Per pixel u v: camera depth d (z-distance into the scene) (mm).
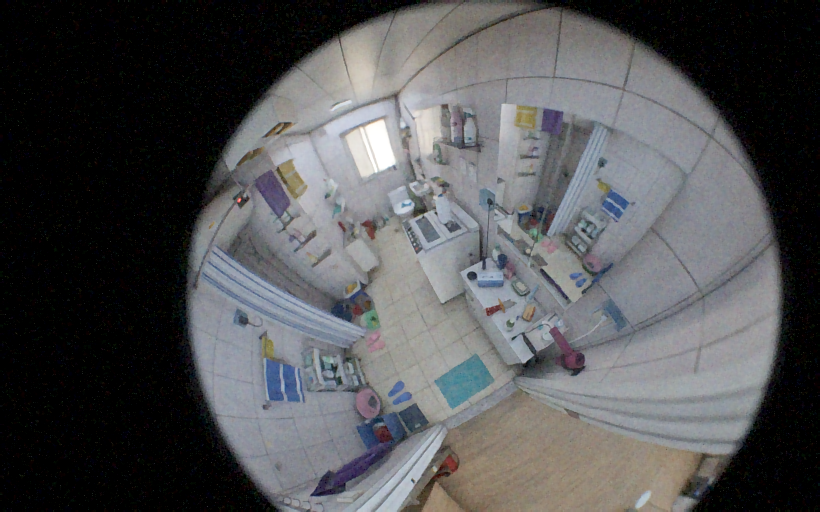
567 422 1321
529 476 1020
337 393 1075
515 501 838
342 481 230
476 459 1151
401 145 1752
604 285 559
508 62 196
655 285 345
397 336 1777
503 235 910
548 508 724
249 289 297
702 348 119
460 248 1299
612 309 565
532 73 202
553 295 732
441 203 1083
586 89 156
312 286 1410
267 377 344
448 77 404
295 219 780
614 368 404
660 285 327
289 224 753
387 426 1052
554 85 205
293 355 752
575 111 243
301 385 624
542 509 727
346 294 1756
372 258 2033
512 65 203
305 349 941
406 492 337
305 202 823
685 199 151
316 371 857
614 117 173
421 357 1677
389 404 1390
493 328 1223
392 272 2214
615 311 553
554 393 632
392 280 2148
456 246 1252
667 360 207
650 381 204
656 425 135
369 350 1652
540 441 1238
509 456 1167
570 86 178
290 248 901
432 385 1538
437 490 811
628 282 446
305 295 1224
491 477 1034
